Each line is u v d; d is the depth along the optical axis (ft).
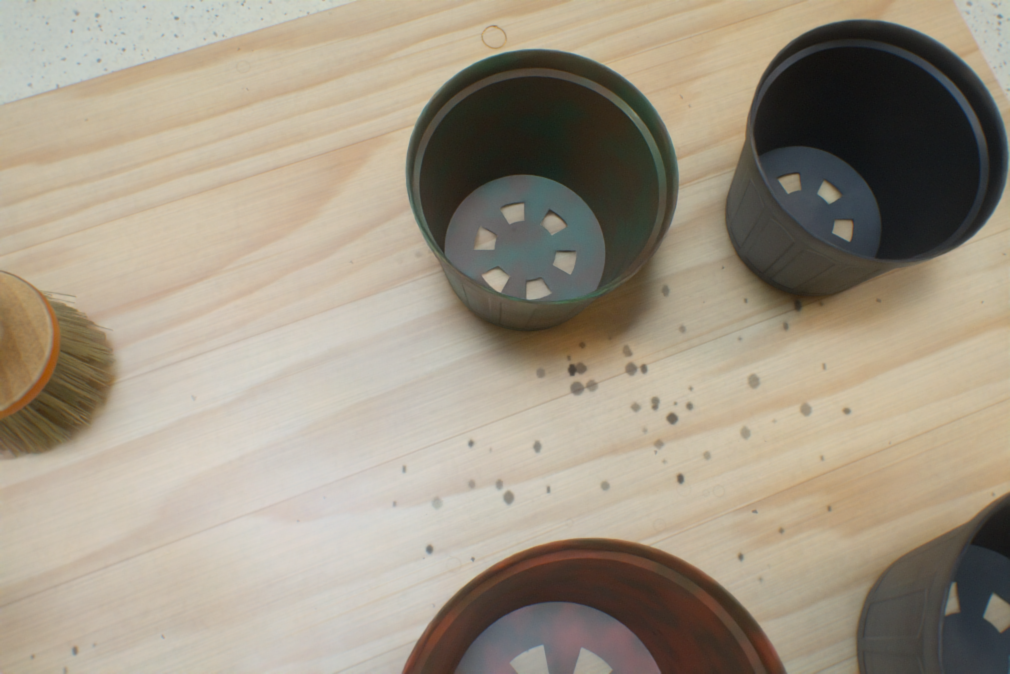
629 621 1.329
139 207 1.491
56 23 4.745
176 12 4.806
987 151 1.331
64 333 1.390
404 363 1.453
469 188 1.507
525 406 1.448
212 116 1.540
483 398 1.447
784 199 1.558
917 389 1.498
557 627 1.354
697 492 1.431
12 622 1.318
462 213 1.513
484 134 1.409
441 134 1.316
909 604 1.188
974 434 1.485
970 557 1.421
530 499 1.411
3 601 1.324
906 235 1.469
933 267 1.556
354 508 1.390
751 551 1.413
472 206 1.517
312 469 1.401
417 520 1.392
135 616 1.331
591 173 1.467
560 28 1.627
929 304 1.538
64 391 1.324
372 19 1.607
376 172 1.534
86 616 1.327
